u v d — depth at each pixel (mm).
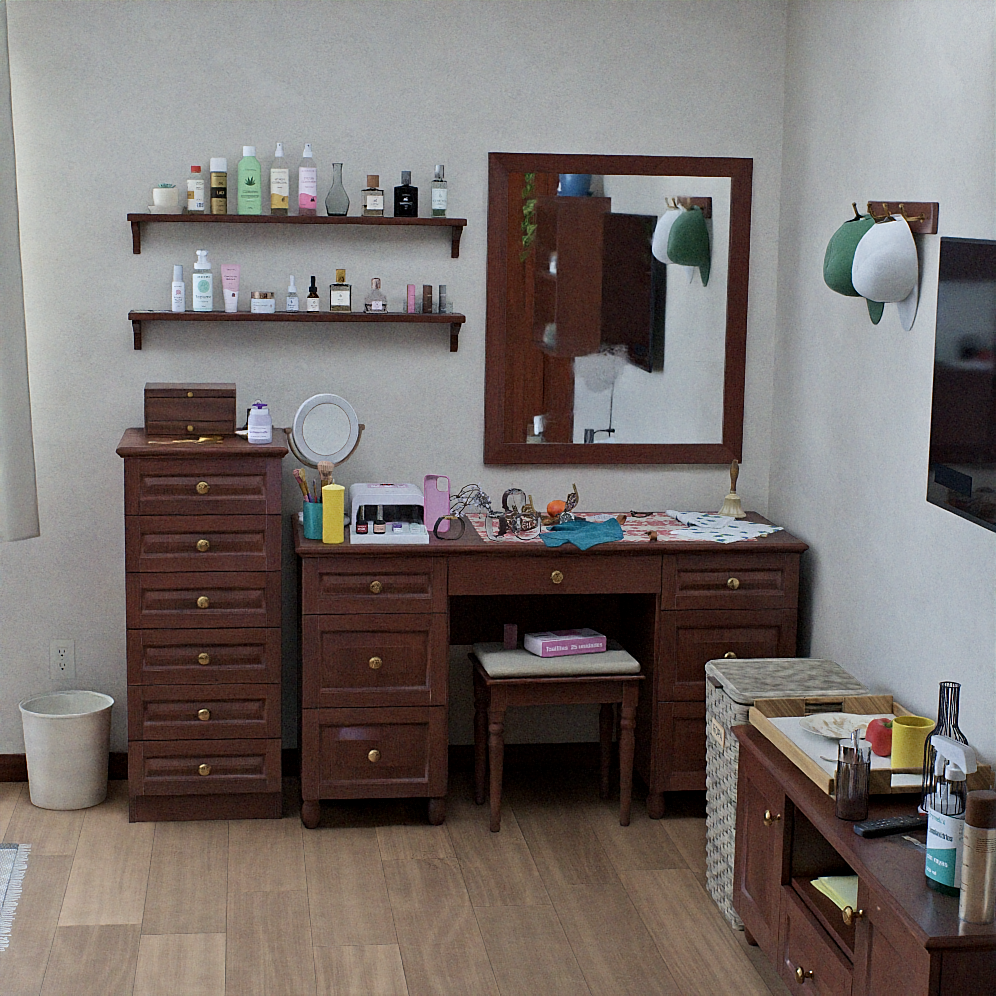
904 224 4197
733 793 4260
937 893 3179
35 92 4999
